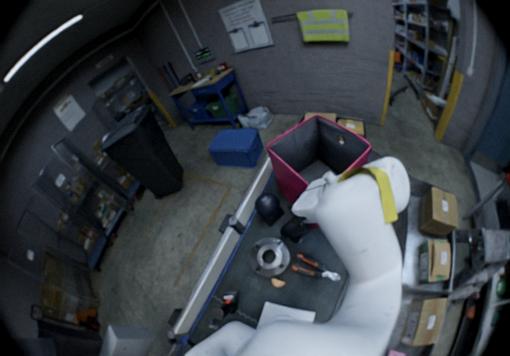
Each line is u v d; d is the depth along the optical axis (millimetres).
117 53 1846
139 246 1859
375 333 53
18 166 699
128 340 292
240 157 1958
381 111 1644
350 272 156
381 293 109
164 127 4001
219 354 175
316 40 1316
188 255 1594
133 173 1739
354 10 847
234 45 1818
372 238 125
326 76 1709
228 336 229
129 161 1591
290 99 2277
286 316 443
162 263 1613
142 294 1411
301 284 518
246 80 2313
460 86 576
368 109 1744
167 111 3351
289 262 584
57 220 1510
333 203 142
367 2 686
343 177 194
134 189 2359
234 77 2278
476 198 662
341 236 139
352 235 132
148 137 1544
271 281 559
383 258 123
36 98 766
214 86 2023
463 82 507
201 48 1997
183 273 1479
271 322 74
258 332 69
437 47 967
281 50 1679
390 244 125
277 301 505
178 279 1449
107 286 1571
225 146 1957
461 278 279
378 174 142
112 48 1704
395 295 96
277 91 2259
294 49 1596
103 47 1534
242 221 694
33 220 1011
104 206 2007
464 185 842
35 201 1076
